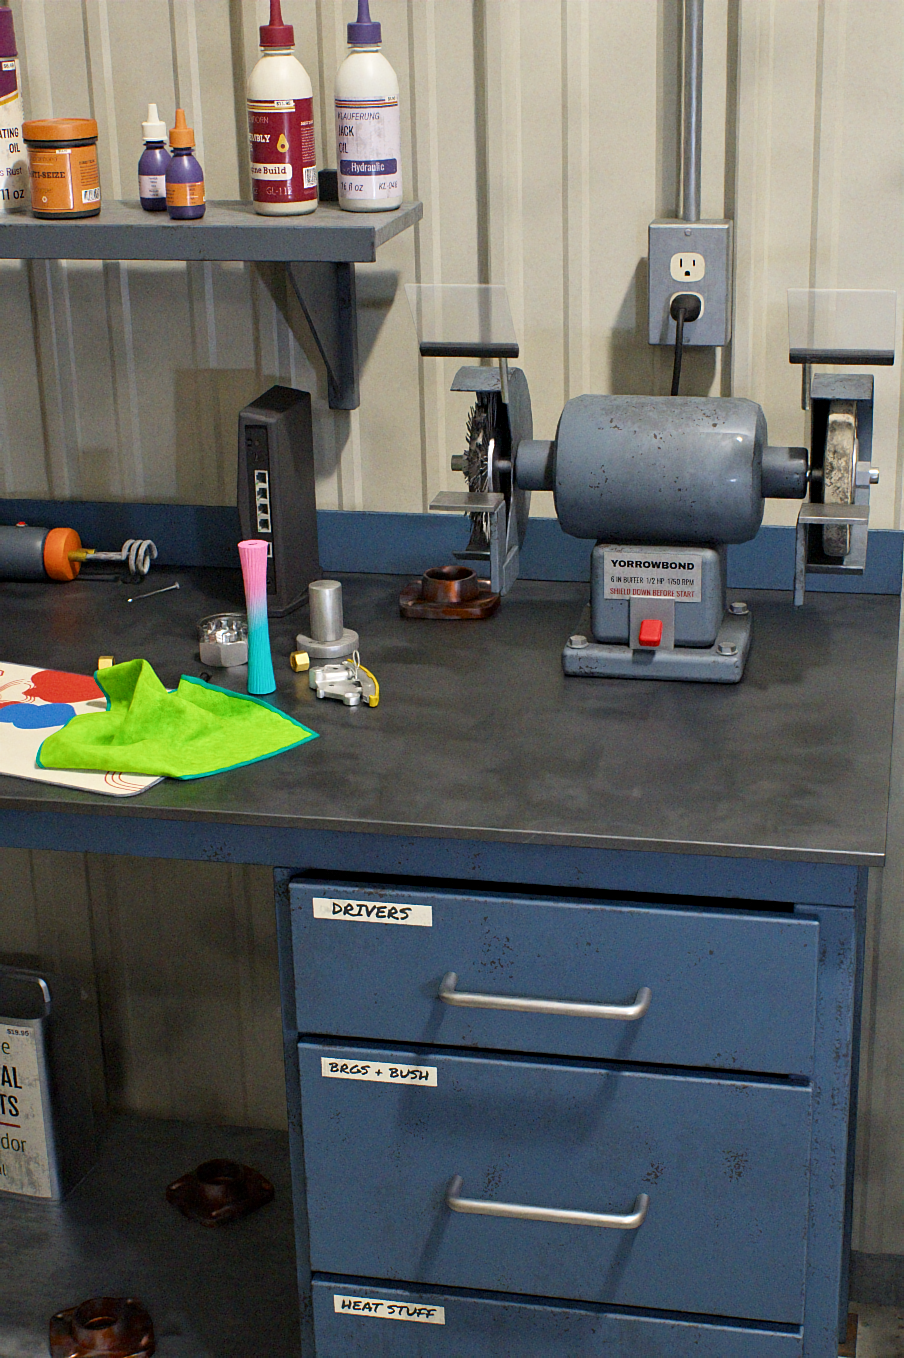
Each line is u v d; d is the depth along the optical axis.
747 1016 1.711
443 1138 1.812
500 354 1.908
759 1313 1.806
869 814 1.696
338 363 2.248
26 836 1.815
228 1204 2.412
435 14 2.159
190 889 2.575
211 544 2.358
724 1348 1.826
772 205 2.155
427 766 1.811
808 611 2.175
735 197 2.143
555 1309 1.850
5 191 2.166
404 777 1.790
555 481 1.960
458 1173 1.821
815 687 1.968
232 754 1.842
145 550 2.322
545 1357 1.868
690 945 1.700
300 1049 1.811
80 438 2.401
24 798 1.769
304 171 2.094
